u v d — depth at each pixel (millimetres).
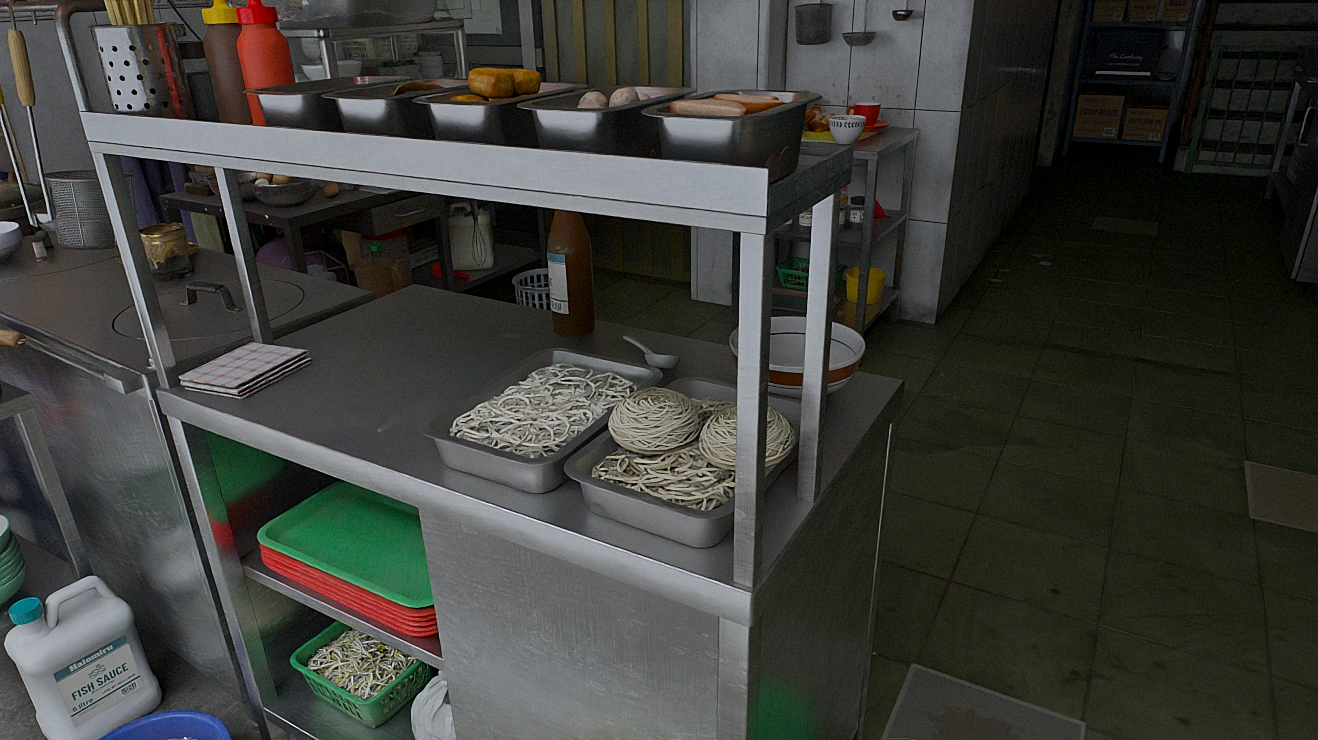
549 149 685
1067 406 2639
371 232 2637
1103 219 4633
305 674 1357
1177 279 3705
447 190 757
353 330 1346
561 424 953
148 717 1456
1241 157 5524
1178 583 1861
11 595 1513
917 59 2967
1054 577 1891
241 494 1302
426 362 1223
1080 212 4785
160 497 1352
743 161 645
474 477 932
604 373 1082
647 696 876
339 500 1373
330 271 2902
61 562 1649
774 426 854
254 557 1320
